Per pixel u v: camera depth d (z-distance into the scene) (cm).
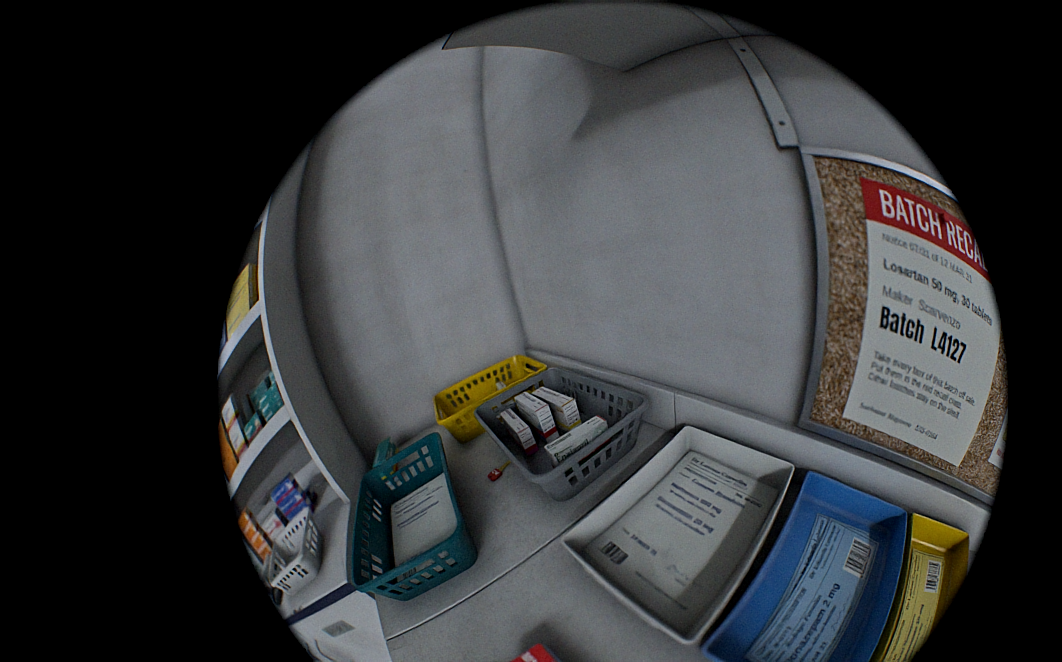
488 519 32.4
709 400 35.4
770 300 23.2
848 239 12.6
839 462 21.7
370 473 32.5
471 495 37.0
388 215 34.8
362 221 29.7
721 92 10.8
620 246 34.4
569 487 32.8
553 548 27.7
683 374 37.9
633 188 27.3
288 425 24.7
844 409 20.0
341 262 29.8
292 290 17.6
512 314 70.7
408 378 53.6
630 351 44.2
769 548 21.8
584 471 38.5
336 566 15.5
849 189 9.4
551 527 30.5
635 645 16.2
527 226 48.3
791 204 15.7
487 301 64.2
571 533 25.0
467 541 24.3
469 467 43.5
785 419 27.8
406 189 34.8
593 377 53.5
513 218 50.7
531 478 28.2
